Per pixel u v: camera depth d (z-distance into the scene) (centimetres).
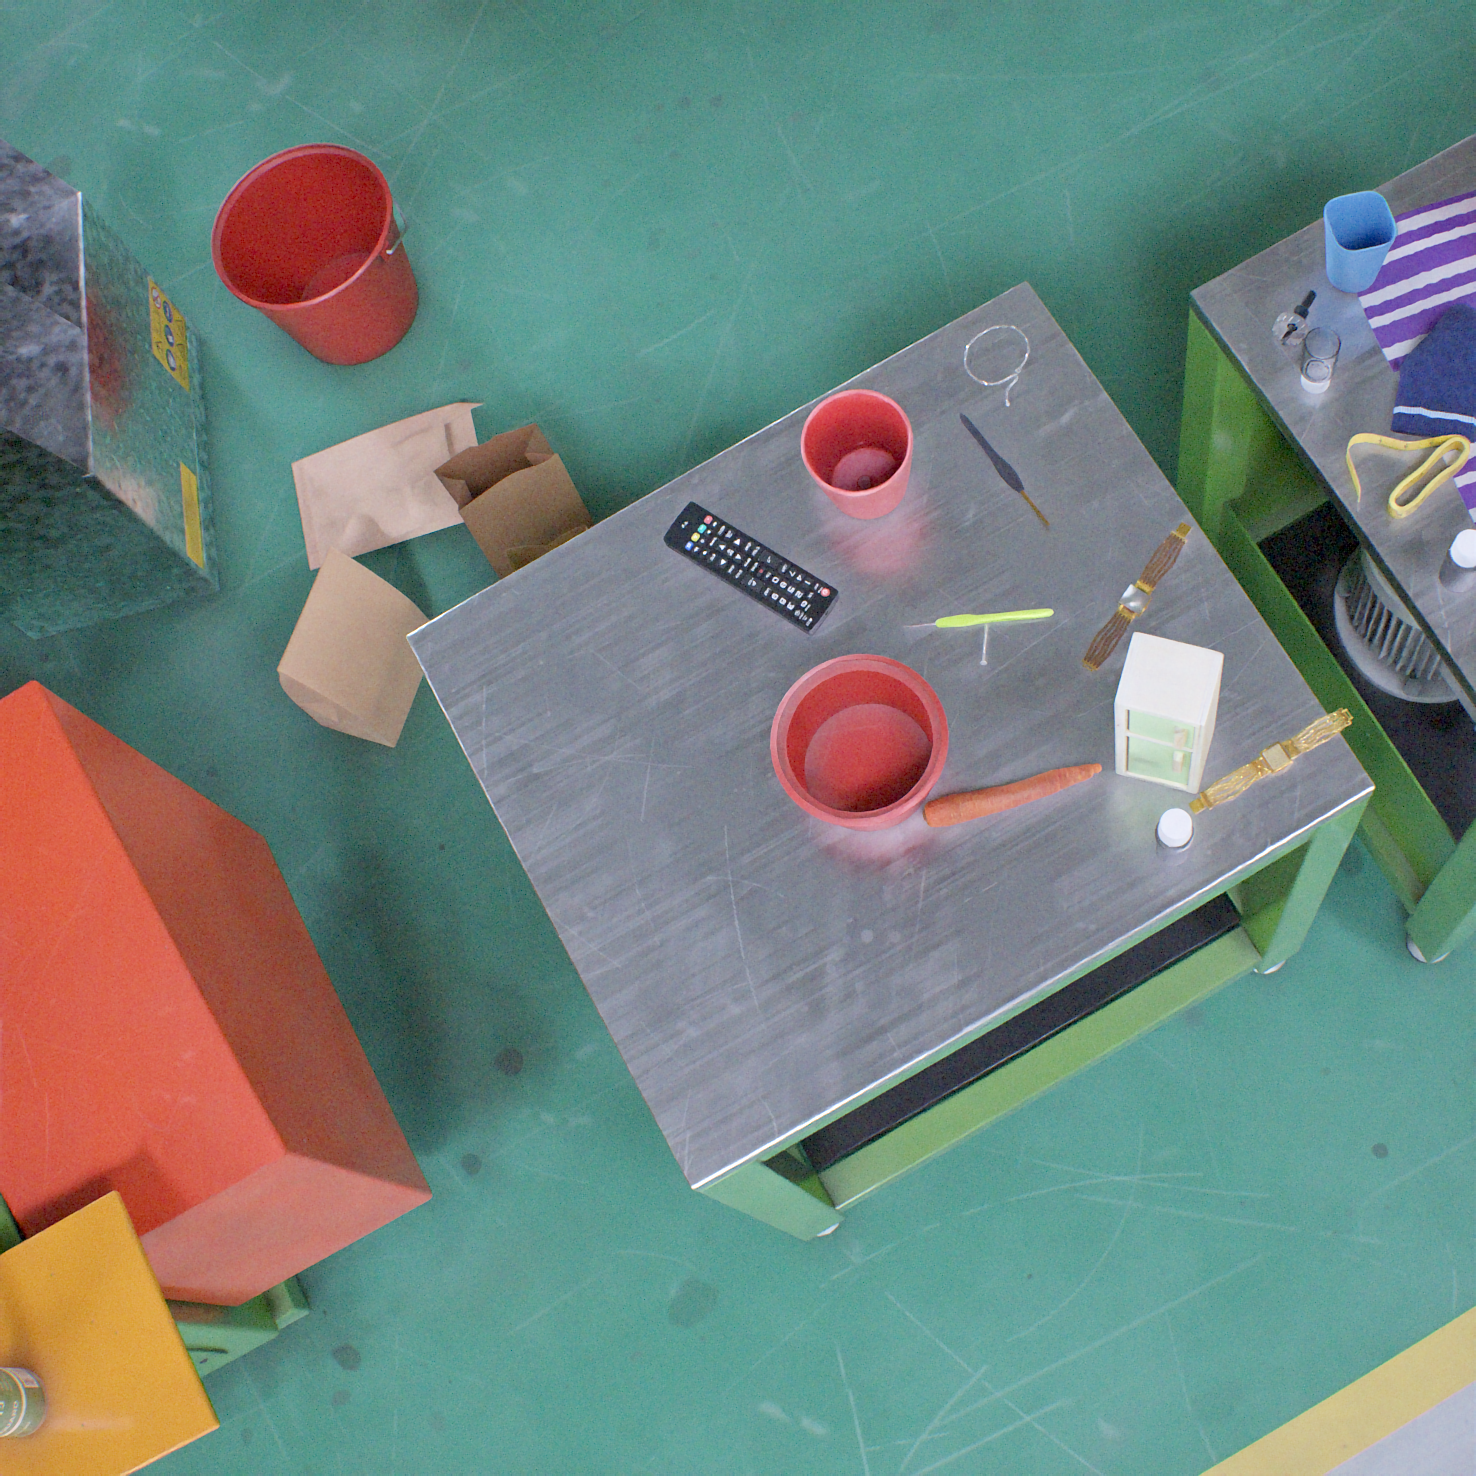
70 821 203.7
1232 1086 253.7
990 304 202.9
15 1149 201.6
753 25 314.1
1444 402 190.9
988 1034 246.9
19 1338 187.0
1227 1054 255.1
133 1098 201.6
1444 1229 243.9
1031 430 198.1
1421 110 290.8
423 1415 257.7
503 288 306.6
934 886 186.0
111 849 203.4
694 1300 256.7
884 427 195.4
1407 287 196.1
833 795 189.8
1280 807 182.9
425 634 202.1
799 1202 220.1
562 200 309.7
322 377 307.2
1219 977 244.3
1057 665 190.4
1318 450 192.6
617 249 305.4
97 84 333.5
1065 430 197.5
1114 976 246.5
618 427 296.1
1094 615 191.3
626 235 305.9
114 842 203.4
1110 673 189.4
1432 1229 244.1
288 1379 261.9
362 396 305.0
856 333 294.4
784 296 298.2
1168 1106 254.4
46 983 202.6
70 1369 185.3
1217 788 184.2
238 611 297.4
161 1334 185.0
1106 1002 259.7
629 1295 258.3
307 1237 233.1
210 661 295.7
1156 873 183.0
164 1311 185.6
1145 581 190.9
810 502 199.6
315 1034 234.9
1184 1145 252.5
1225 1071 254.5
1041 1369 247.1
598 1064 268.1
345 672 270.5
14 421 265.9
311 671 266.0
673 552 200.4
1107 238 292.5
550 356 301.6
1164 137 296.2
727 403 294.3
